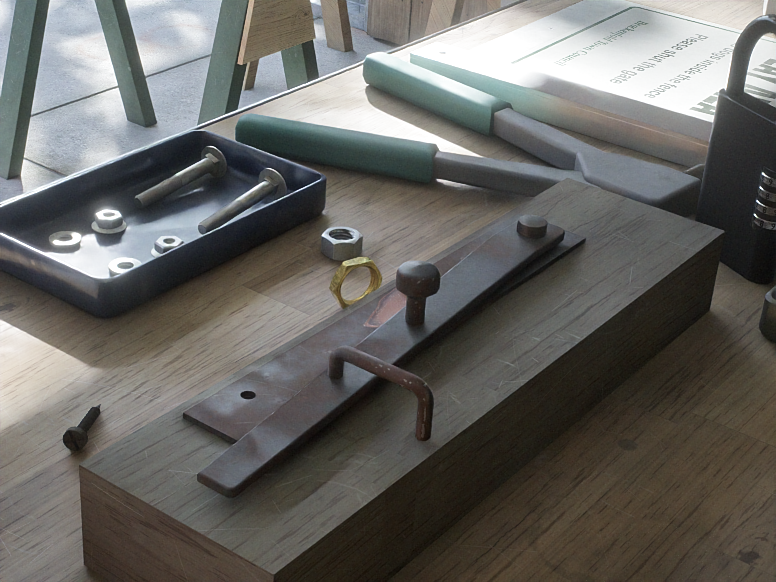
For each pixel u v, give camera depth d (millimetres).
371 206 805
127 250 733
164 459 506
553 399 596
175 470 501
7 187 2869
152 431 521
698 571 541
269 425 513
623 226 699
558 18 1121
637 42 1081
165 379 635
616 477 591
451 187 835
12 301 686
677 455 608
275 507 486
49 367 637
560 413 607
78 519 545
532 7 1152
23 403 611
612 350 632
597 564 541
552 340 597
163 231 755
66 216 762
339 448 519
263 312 692
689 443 617
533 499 574
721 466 603
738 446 617
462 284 616
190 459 507
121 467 501
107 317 676
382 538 510
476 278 622
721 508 577
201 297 701
